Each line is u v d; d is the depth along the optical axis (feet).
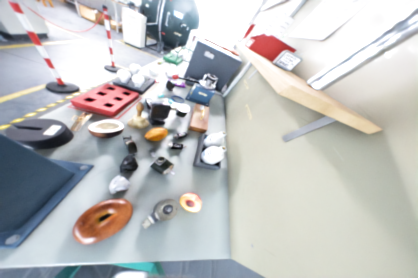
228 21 12.110
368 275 0.506
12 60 4.494
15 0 2.571
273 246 0.850
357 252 0.552
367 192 0.601
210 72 3.378
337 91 0.930
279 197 0.961
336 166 0.745
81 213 0.948
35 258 0.747
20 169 0.602
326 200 0.717
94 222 0.874
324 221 0.686
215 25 12.439
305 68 1.320
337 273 0.574
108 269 2.167
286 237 0.808
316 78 0.759
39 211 0.855
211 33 13.022
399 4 0.827
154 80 2.587
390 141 0.608
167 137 1.793
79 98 1.548
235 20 12.012
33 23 5.581
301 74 1.333
